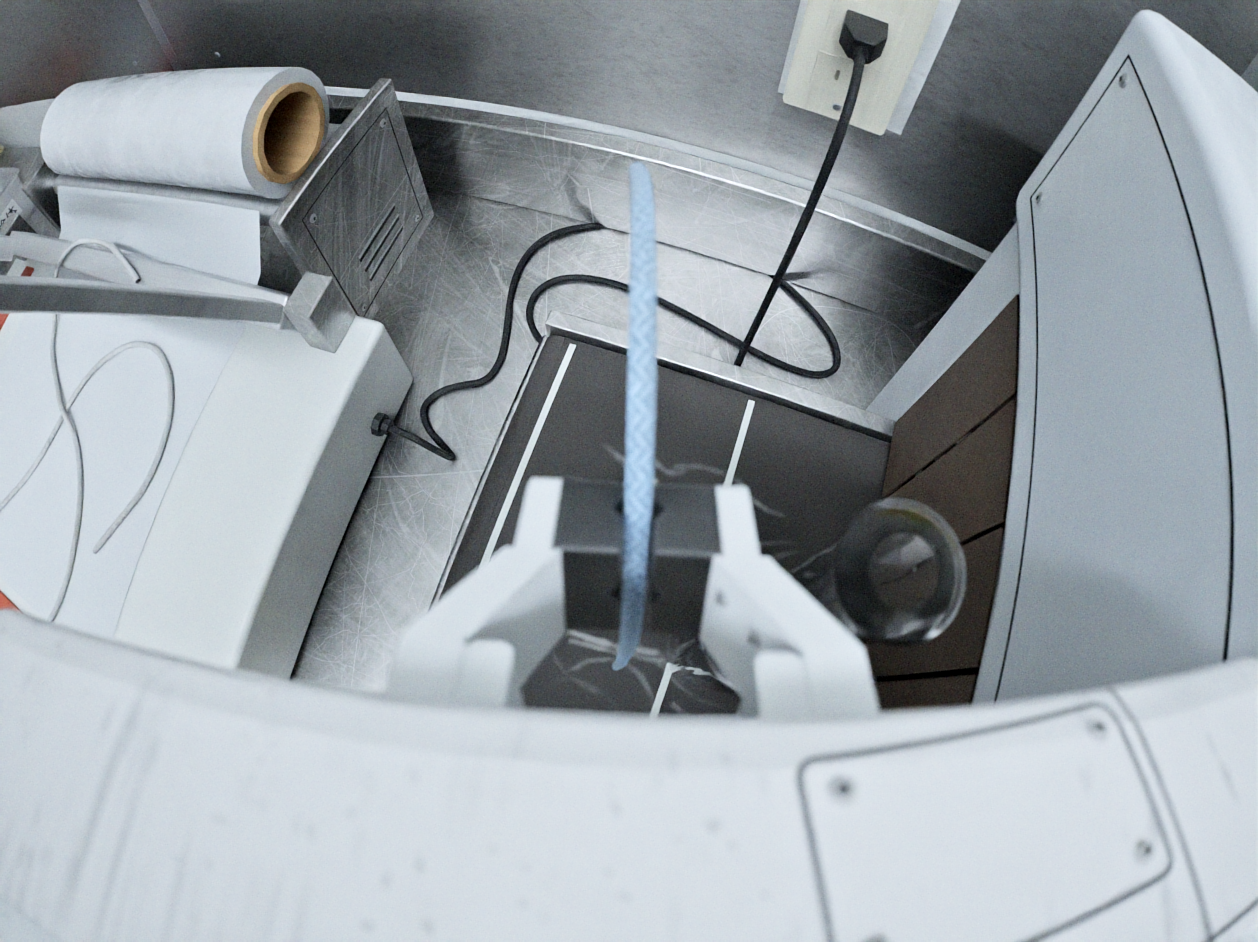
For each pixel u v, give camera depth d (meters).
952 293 0.477
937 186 0.411
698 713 0.352
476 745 0.055
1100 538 0.145
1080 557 0.153
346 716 0.056
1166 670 0.102
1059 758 0.051
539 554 0.087
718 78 0.395
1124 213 0.157
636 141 0.472
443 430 0.498
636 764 0.054
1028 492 0.195
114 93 0.346
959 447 0.281
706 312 0.536
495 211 0.567
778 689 0.069
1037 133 0.326
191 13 0.403
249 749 0.051
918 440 0.343
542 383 0.414
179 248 0.421
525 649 0.089
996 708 0.058
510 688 0.071
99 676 0.054
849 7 0.285
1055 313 0.202
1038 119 0.316
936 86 0.332
